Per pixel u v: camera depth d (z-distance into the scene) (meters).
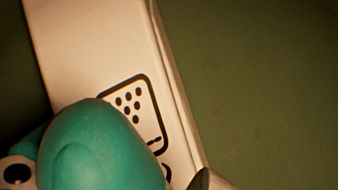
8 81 0.297
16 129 0.304
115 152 0.131
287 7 0.293
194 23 0.293
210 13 0.292
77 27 0.260
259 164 0.316
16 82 0.297
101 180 0.130
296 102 0.307
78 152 0.130
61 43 0.261
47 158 0.133
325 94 0.306
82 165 0.130
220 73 0.301
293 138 0.313
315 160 0.317
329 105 0.308
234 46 0.297
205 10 0.291
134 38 0.259
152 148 0.265
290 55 0.300
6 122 0.303
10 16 0.288
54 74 0.262
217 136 0.310
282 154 0.315
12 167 0.173
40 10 0.262
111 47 0.260
